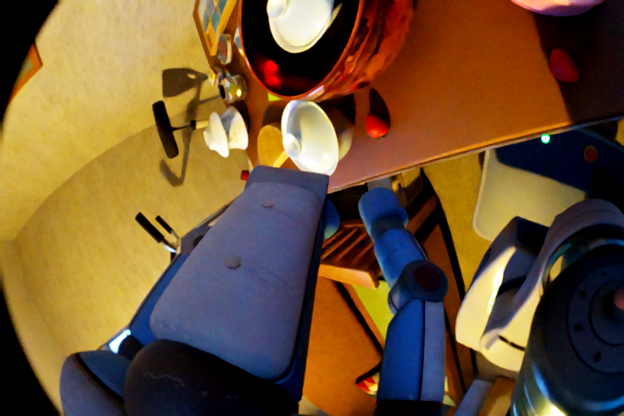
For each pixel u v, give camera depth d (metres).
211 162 1.182
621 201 0.189
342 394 1.166
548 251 0.129
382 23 0.101
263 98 0.366
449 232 1.057
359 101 0.238
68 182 0.532
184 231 1.044
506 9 0.087
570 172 0.365
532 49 0.093
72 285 0.481
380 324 1.154
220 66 0.427
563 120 0.103
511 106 0.133
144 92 0.646
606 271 0.053
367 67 0.131
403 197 0.886
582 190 0.350
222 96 0.378
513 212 0.551
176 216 1.023
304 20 0.139
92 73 0.287
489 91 0.140
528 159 0.453
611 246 0.061
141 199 0.891
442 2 0.119
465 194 0.901
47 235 0.375
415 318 0.067
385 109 0.222
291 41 0.167
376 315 1.125
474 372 1.403
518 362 0.180
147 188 0.919
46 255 0.346
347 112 0.259
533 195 0.481
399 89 0.198
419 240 0.905
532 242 0.214
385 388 0.052
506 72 0.121
